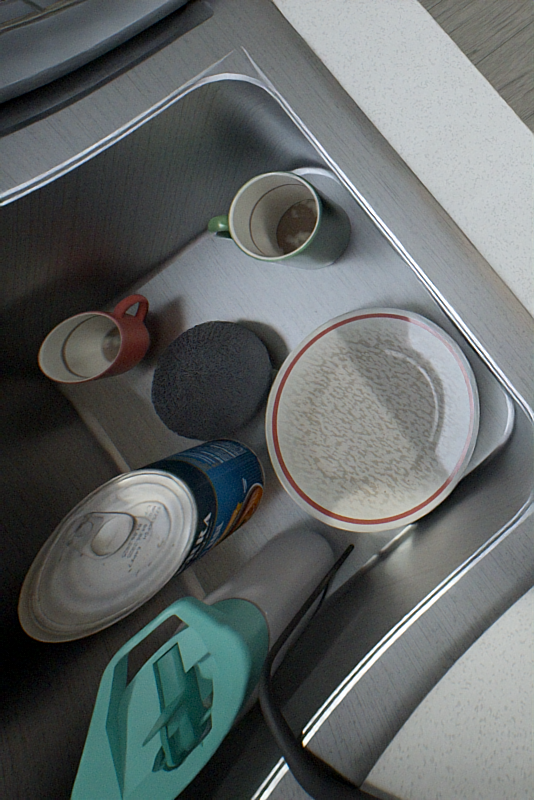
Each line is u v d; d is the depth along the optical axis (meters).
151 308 0.565
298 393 0.530
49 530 0.469
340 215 0.550
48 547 0.425
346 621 0.437
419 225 0.404
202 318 0.564
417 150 0.419
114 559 0.423
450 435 0.525
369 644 0.361
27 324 0.516
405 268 0.579
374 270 0.578
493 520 0.391
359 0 0.443
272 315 0.566
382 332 0.543
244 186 0.495
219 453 0.497
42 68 0.418
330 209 0.519
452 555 0.389
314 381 0.535
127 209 0.478
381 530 0.500
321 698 0.355
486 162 0.418
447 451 0.522
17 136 0.411
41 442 0.504
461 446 0.520
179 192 0.506
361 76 0.430
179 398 0.509
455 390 0.533
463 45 1.417
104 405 0.545
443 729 0.344
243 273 0.574
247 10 0.436
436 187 0.413
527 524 0.365
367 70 0.431
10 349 0.519
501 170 0.417
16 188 0.404
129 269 0.544
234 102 0.461
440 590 0.356
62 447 0.511
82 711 0.435
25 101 0.425
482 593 0.355
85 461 0.517
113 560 0.423
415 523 0.528
